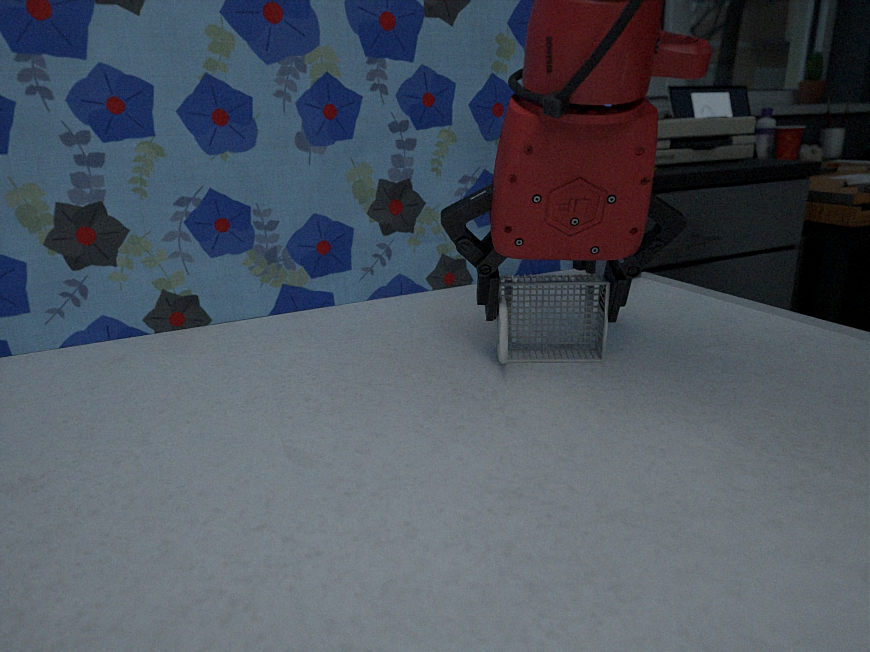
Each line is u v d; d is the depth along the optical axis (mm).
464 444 366
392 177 641
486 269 445
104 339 565
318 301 643
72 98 505
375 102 612
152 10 512
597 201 396
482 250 444
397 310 628
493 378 457
